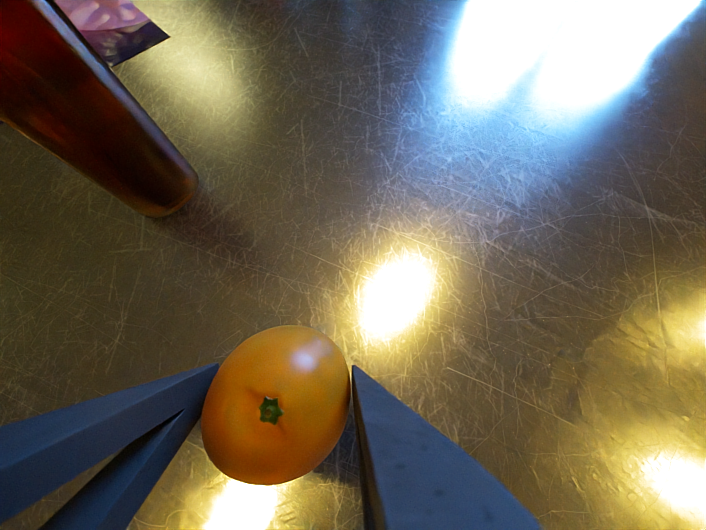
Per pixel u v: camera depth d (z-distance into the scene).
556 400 0.111
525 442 0.106
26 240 0.147
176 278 0.136
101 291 0.134
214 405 0.072
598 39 0.194
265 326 0.126
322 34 0.206
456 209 0.146
